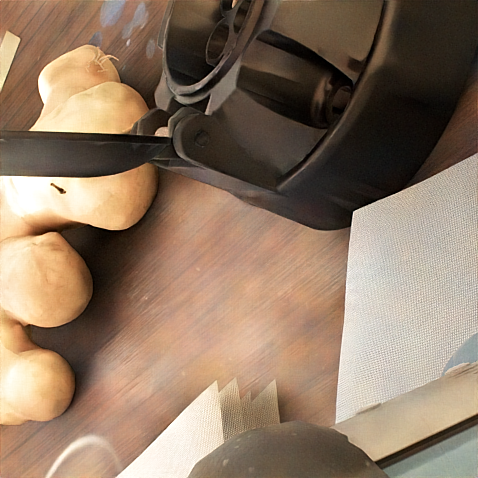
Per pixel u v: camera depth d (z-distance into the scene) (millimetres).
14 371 433
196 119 309
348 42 300
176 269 406
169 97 333
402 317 271
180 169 328
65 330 464
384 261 281
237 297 370
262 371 348
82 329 452
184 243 407
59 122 432
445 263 264
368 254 287
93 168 292
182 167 326
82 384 440
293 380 335
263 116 306
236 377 358
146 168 423
